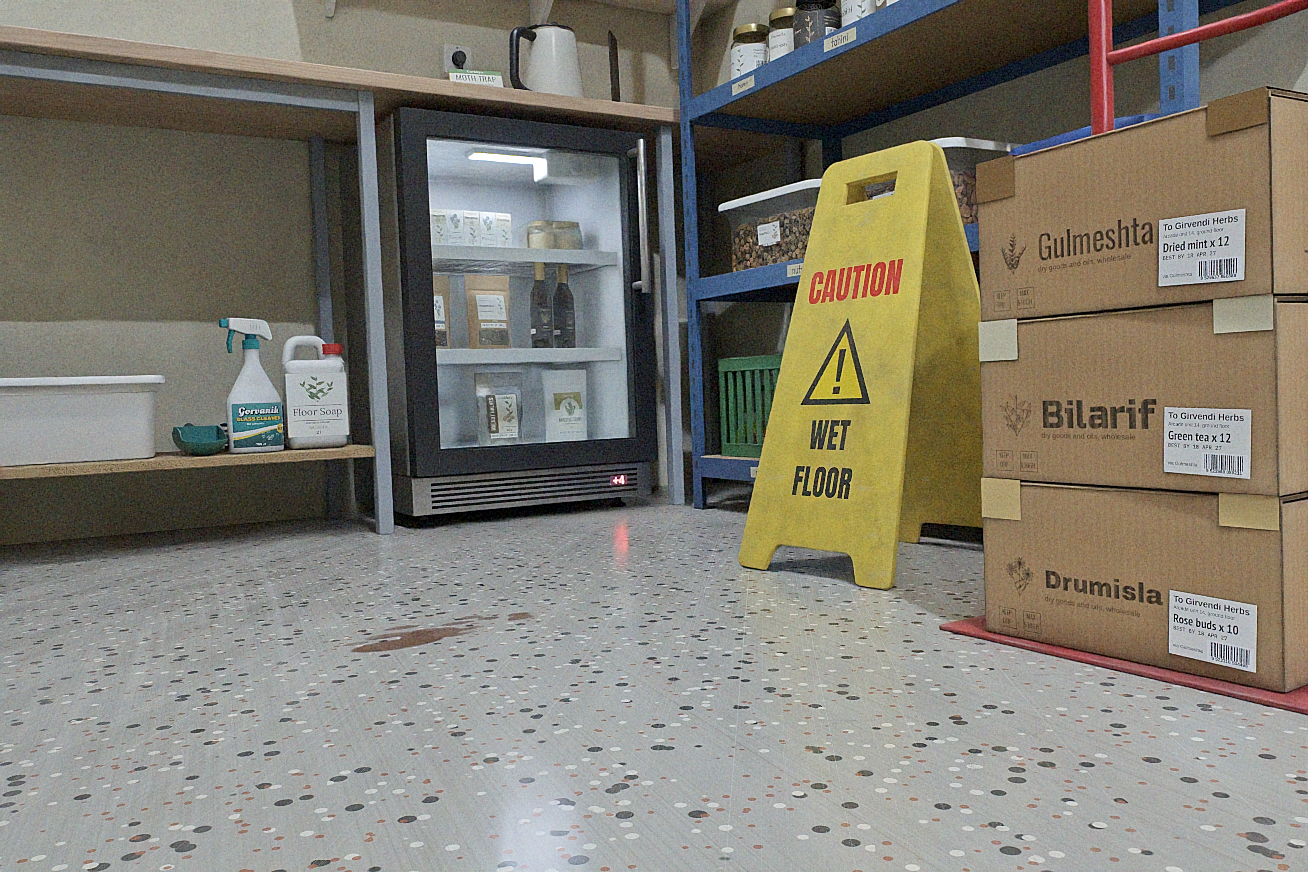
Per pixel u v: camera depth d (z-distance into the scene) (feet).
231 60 6.415
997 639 3.520
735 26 9.618
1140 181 3.011
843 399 4.902
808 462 4.996
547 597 4.624
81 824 2.258
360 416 8.191
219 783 2.475
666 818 2.175
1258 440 2.782
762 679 3.191
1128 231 3.054
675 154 9.139
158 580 5.482
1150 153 2.979
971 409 5.194
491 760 2.564
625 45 9.685
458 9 8.857
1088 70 6.516
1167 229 2.944
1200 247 2.864
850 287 5.024
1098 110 3.981
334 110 6.880
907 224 4.822
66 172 7.404
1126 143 3.042
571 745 2.652
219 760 2.637
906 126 7.858
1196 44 4.500
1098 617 3.237
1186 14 4.460
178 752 2.710
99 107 7.103
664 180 8.127
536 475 7.651
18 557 6.579
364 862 2.019
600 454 7.795
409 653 3.687
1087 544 3.252
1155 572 3.070
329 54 8.318
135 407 6.604
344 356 8.422
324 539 6.908
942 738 2.602
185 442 6.637
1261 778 2.272
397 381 7.335
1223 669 2.919
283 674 3.461
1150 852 1.939
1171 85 4.508
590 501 8.749
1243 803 2.144
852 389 4.871
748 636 3.754
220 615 4.491
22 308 7.283
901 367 4.667
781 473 5.125
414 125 7.027
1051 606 3.376
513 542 6.430
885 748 2.546
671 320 8.183
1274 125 2.697
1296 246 2.757
